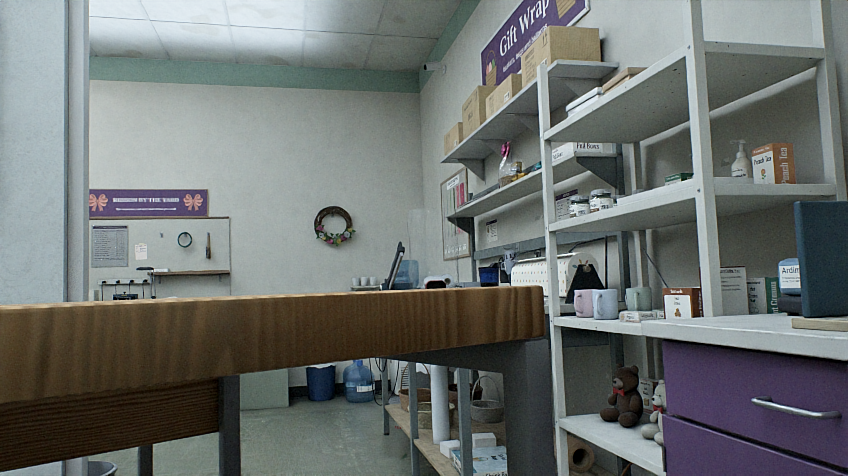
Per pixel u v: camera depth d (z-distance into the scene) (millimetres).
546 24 3110
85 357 229
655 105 1803
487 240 4116
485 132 3435
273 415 4782
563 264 2428
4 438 673
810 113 1577
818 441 857
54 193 1587
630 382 1988
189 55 5480
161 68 5537
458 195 4753
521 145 3496
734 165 1652
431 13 4815
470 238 4288
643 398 2159
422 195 6010
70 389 225
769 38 1704
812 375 864
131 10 4588
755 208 1661
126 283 5288
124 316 238
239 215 5591
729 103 1860
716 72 1533
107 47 5243
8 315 215
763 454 956
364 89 5960
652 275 2267
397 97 6032
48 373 221
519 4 3451
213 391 820
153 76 5515
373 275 5833
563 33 2510
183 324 252
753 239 1775
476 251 4200
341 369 5691
